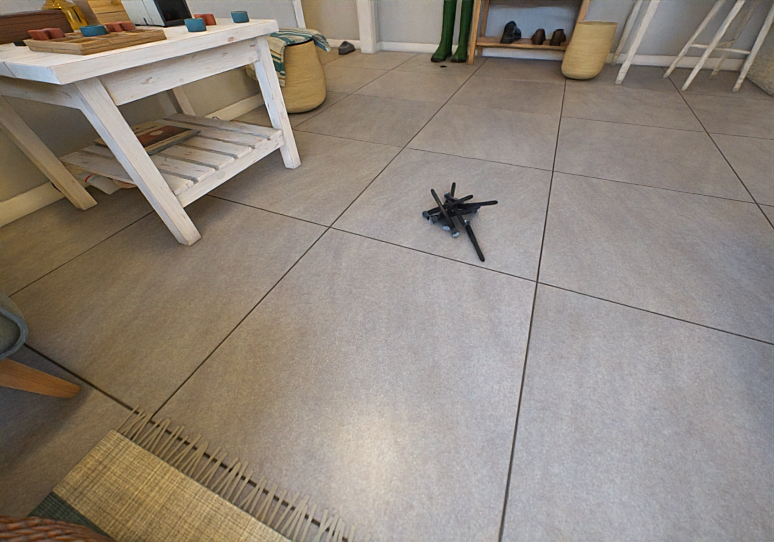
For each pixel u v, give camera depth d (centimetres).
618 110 152.6
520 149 124.4
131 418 53.3
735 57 195.2
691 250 79.7
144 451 49.2
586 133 133.9
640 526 41.6
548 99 167.1
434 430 50.7
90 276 78.6
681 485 44.7
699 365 57.5
